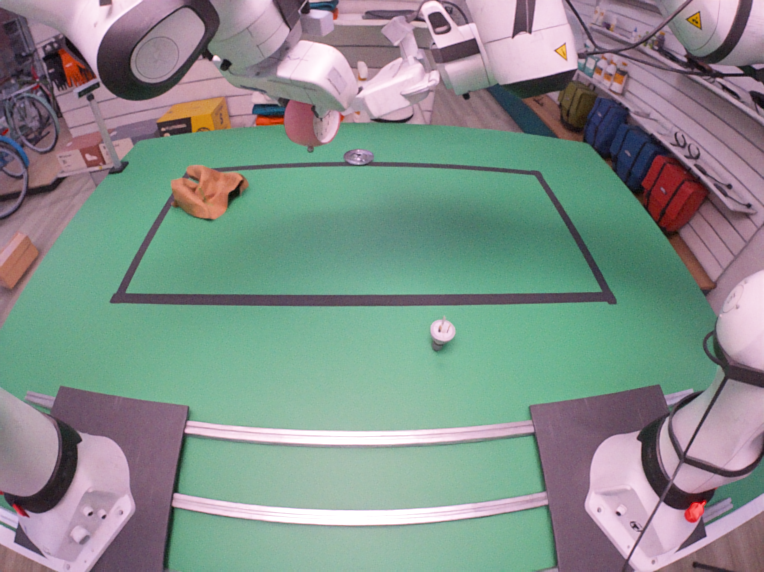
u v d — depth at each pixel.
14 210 2.068
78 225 0.788
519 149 1.082
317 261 0.708
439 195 0.871
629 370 0.546
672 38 1.299
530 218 0.828
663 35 1.312
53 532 0.251
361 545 0.377
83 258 0.702
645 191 1.570
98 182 1.658
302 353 0.569
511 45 0.267
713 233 1.300
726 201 1.033
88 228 0.778
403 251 0.733
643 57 1.584
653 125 1.542
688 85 1.292
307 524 0.393
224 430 0.458
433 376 0.548
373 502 0.417
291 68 0.325
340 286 0.666
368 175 0.922
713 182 1.152
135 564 0.303
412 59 0.385
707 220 1.335
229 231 0.765
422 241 0.755
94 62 0.187
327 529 0.390
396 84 0.344
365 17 1.037
